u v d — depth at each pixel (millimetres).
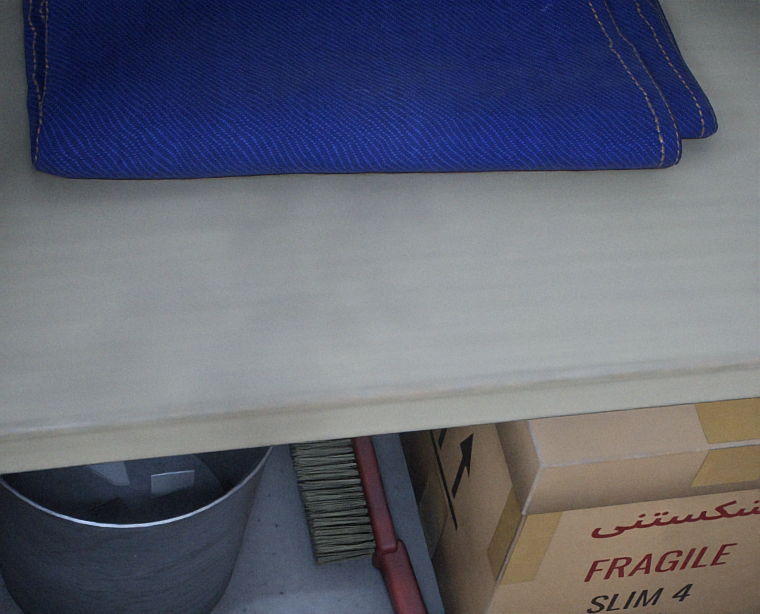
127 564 1192
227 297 457
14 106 478
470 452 1278
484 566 1278
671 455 1139
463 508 1313
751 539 1288
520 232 486
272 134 464
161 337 447
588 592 1301
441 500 1367
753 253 498
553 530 1202
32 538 1186
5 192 462
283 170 470
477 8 515
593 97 494
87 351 441
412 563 1416
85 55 467
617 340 473
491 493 1241
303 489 1410
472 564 1307
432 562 1416
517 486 1165
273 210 474
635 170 506
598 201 497
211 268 461
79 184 468
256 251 466
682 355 474
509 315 470
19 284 448
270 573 1388
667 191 504
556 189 496
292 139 466
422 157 477
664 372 472
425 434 1393
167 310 452
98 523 1132
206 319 452
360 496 1407
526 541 1206
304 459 1410
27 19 486
